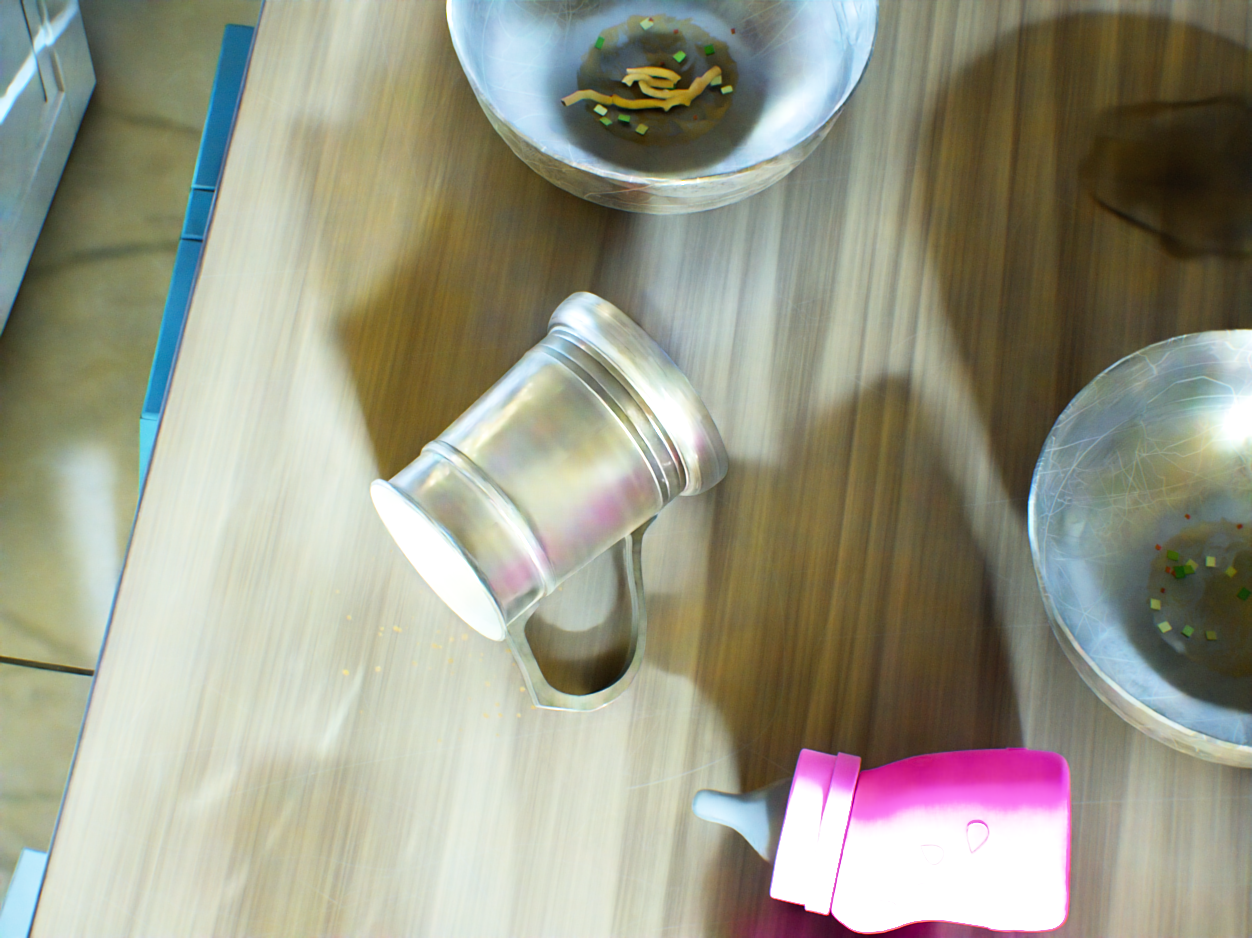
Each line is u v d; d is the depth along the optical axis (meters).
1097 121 1.461
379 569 1.337
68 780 1.290
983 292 1.414
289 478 1.357
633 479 1.279
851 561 1.347
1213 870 1.285
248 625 1.323
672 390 1.272
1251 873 1.285
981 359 1.397
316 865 1.273
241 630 1.321
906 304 1.410
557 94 1.447
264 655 1.316
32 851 1.566
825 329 1.402
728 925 1.266
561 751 1.300
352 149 1.439
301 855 1.274
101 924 1.258
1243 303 1.416
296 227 1.418
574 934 1.262
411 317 1.397
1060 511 1.326
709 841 1.283
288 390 1.377
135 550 1.338
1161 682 1.314
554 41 1.460
